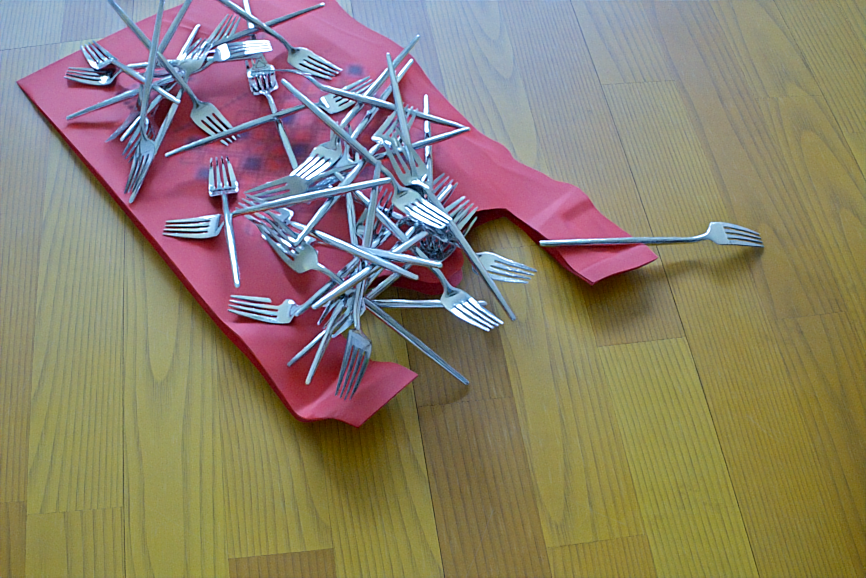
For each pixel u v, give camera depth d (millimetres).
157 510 781
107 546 764
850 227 943
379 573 758
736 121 1014
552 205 938
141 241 921
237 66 1029
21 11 1095
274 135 975
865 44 1086
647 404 839
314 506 786
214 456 808
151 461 804
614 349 867
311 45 1037
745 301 895
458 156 960
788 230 939
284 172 950
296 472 802
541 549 770
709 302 894
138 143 957
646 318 884
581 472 805
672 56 1064
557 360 860
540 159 981
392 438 819
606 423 829
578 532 777
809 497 793
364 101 964
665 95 1031
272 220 920
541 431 824
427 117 955
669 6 1108
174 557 761
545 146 990
